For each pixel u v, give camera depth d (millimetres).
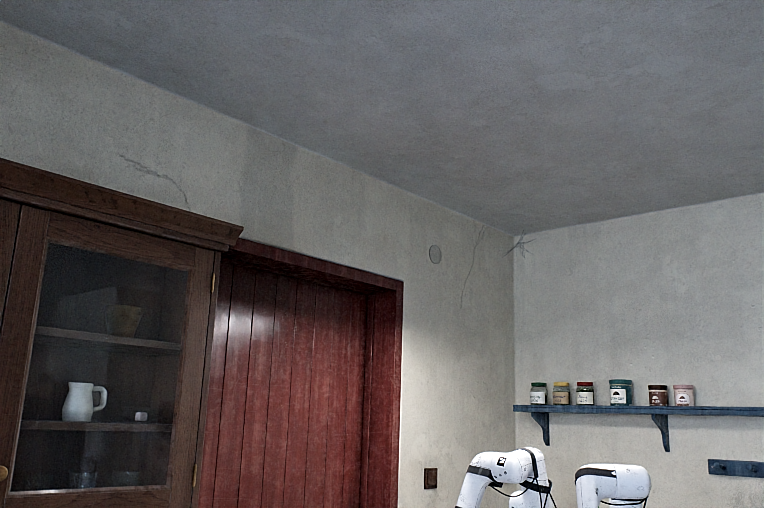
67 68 1894
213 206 2200
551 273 3416
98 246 1613
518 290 3525
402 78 1997
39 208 1524
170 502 1663
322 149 2541
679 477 2830
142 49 1889
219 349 2329
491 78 1980
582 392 3063
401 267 2875
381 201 2835
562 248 3402
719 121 2204
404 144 2468
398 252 2874
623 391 2937
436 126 2310
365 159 2624
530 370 3388
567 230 3403
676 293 2986
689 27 1700
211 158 2220
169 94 2131
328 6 1667
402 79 2003
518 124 2275
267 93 2119
